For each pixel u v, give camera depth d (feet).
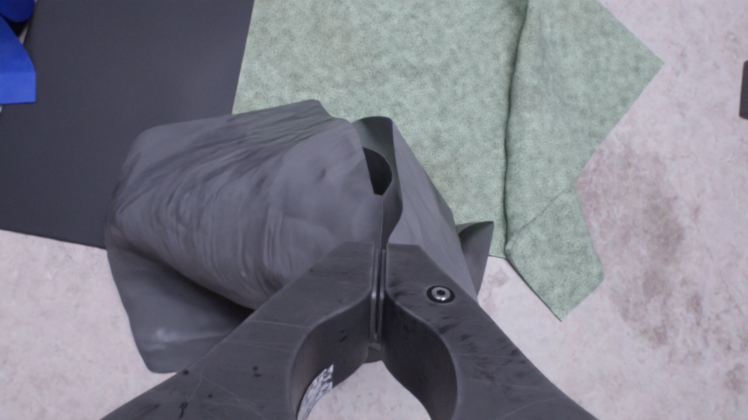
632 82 1.544
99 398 1.222
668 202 1.523
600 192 1.494
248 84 1.352
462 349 0.298
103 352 1.237
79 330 1.235
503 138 1.456
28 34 1.299
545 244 1.410
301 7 1.403
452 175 1.418
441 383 0.314
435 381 0.324
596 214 1.482
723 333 1.490
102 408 1.220
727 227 1.540
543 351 1.402
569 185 1.421
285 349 0.290
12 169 1.250
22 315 1.222
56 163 1.267
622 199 1.501
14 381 1.201
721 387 1.466
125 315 1.255
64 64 1.302
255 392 0.261
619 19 1.584
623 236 1.486
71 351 1.227
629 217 1.497
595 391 1.409
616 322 1.446
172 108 1.328
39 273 1.240
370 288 0.348
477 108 1.457
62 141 1.276
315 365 0.328
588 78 1.524
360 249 0.394
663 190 1.526
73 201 1.261
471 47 1.480
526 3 1.415
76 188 1.266
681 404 1.441
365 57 1.413
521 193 1.371
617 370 1.427
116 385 1.231
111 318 1.250
